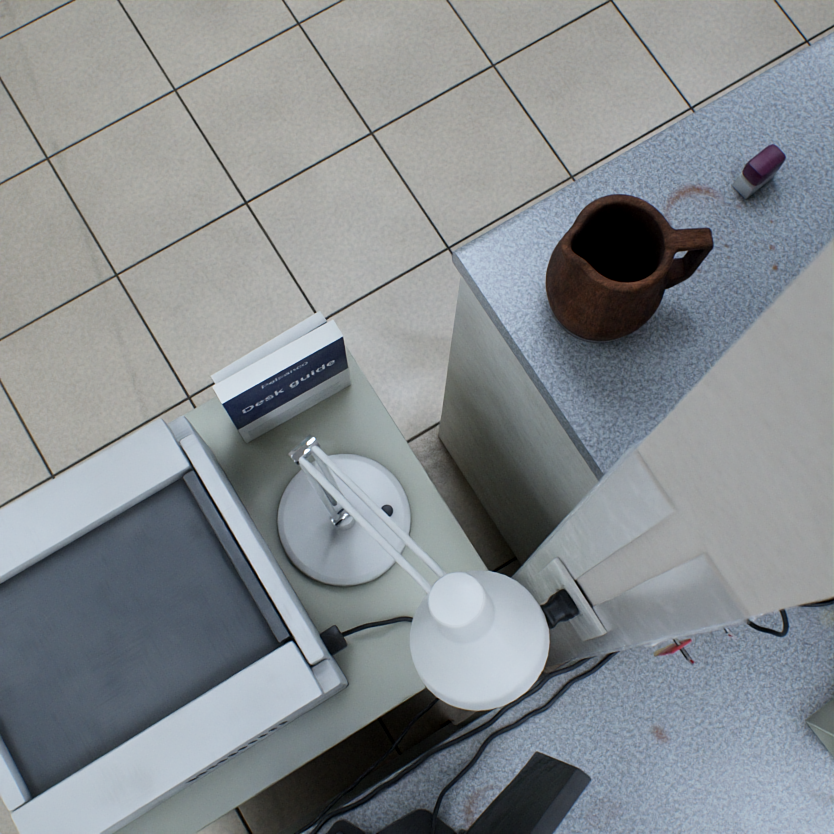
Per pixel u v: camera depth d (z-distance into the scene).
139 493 1.284
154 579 1.285
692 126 1.397
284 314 2.306
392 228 2.351
